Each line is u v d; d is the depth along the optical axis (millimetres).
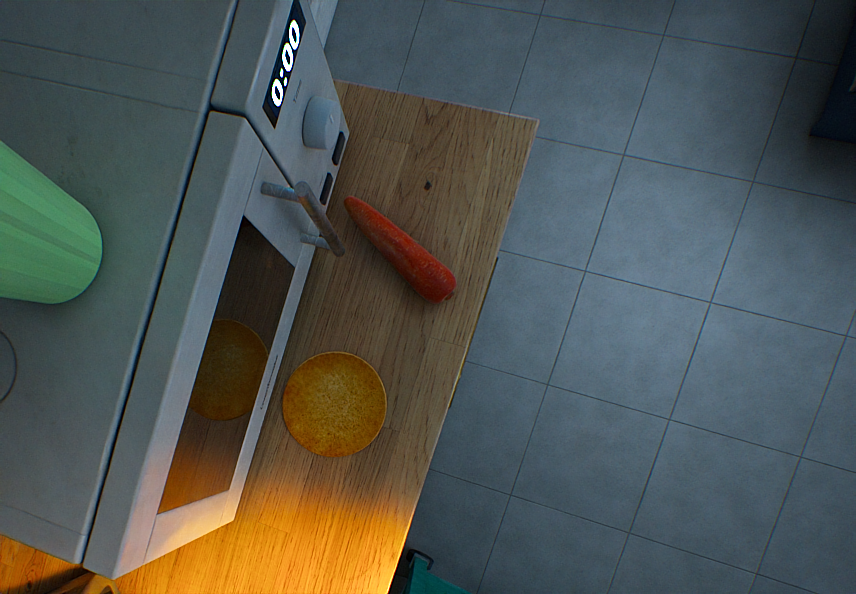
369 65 1542
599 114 1427
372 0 1537
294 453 667
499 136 614
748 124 1360
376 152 641
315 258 657
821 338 1338
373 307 645
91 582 675
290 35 415
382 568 649
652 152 1404
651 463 1419
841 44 1316
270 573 676
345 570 657
